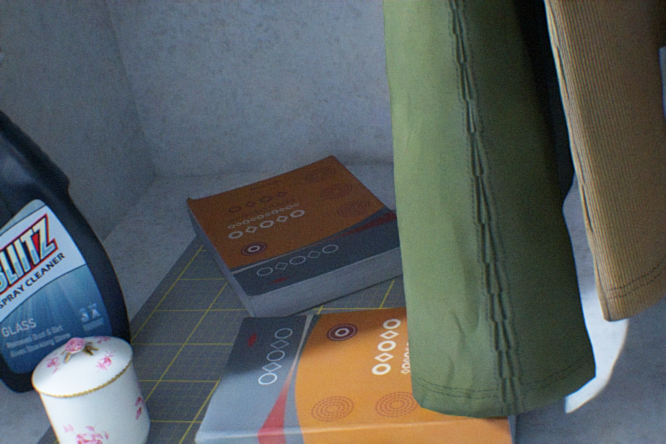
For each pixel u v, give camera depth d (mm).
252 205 1196
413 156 717
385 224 1110
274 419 891
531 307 751
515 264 735
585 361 795
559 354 778
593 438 853
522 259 735
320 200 1178
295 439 875
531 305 750
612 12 661
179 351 1050
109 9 1292
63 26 1212
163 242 1234
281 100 1288
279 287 1050
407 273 771
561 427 870
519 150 705
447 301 753
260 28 1256
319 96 1274
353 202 1160
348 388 907
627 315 718
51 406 904
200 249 1201
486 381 777
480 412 791
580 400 892
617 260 704
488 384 778
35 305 1016
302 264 1078
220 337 1056
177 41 1288
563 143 1023
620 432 853
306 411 893
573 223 1109
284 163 1323
